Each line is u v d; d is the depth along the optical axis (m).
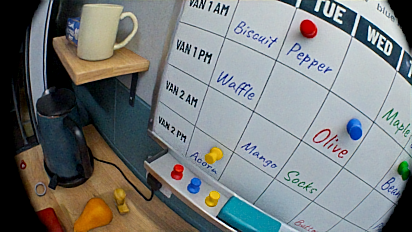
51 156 0.302
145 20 0.322
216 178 0.309
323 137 0.200
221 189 0.304
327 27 0.164
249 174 0.271
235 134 0.266
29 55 0.301
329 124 0.193
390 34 0.117
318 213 0.223
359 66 0.155
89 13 0.212
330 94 0.184
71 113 0.321
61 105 0.299
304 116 0.208
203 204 0.277
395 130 0.139
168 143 0.349
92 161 0.439
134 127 0.428
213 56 0.252
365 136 0.168
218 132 0.281
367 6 0.124
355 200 0.185
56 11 0.798
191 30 0.258
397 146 0.139
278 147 0.236
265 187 0.262
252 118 0.246
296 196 0.238
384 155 0.153
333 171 0.200
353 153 0.180
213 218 0.248
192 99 0.290
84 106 0.623
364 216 0.177
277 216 0.264
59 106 0.293
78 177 0.375
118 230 0.327
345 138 0.184
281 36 0.197
